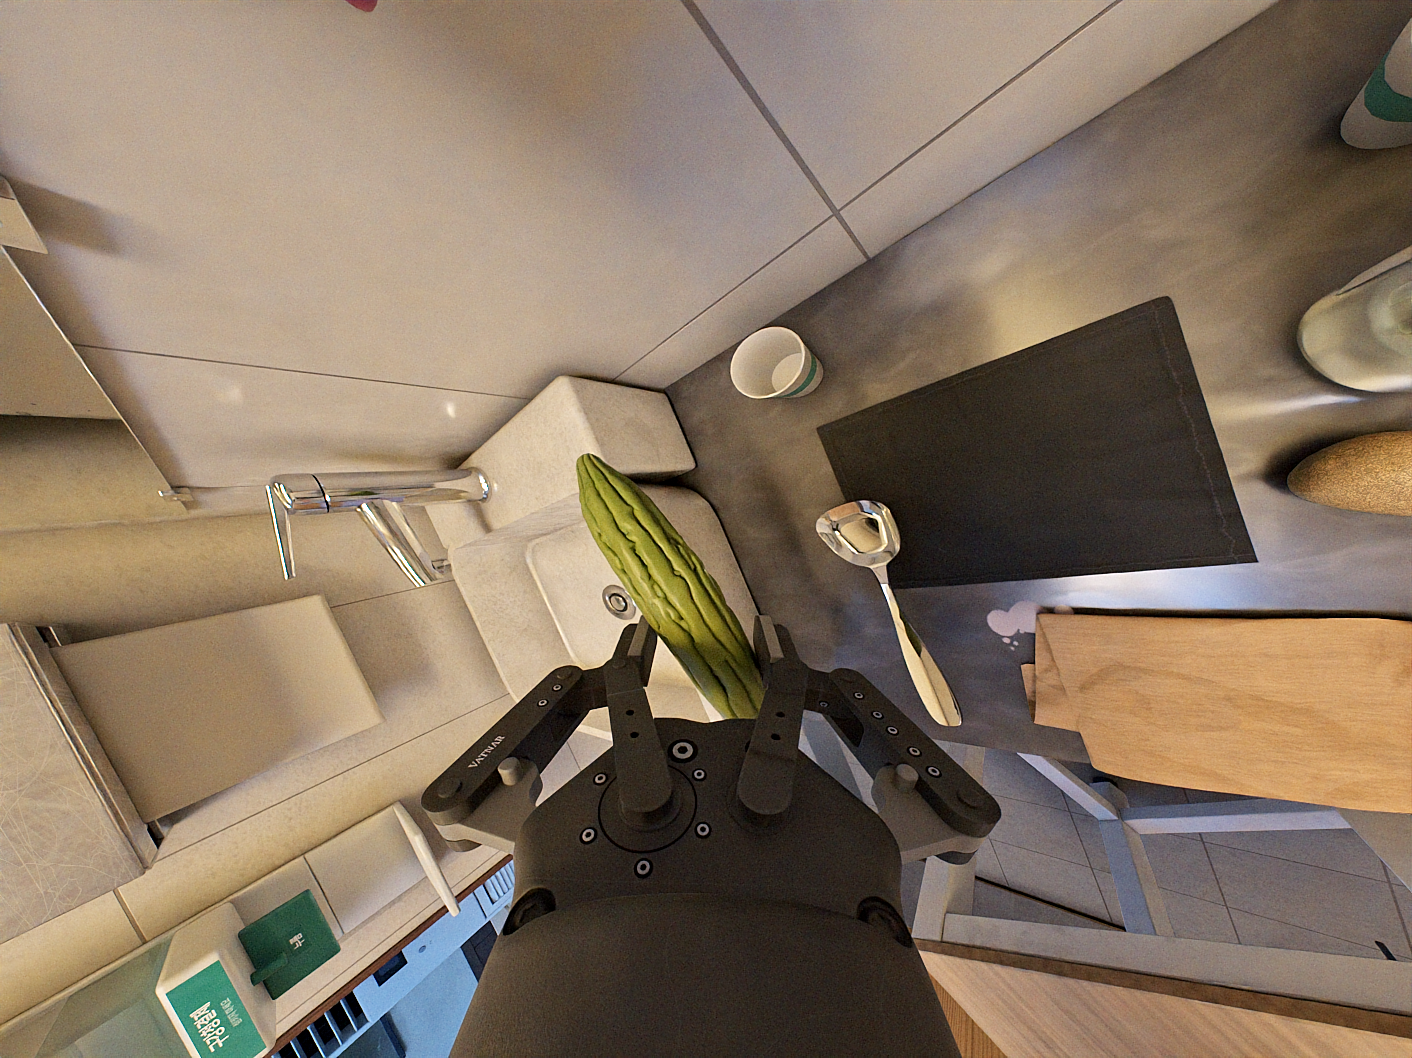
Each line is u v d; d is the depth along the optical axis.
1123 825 0.736
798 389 0.263
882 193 0.191
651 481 0.377
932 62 0.136
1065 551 0.227
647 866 0.076
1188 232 0.169
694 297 0.238
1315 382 0.162
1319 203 0.150
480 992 0.055
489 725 0.564
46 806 0.268
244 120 0.107
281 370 0.213
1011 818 1.006
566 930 0.054
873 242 0.227
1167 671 0.205
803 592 0.344
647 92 0.124
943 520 0.260
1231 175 0.159
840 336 0.264
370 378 0.240
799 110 0.141
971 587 0.263
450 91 0.112
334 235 0.145
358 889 0.425
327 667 0.432
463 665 0.561
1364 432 0.159
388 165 0.127
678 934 0.050
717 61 0.120
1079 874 0.948
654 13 0.106
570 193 0.152
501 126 0.123
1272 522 0.180
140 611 0.377
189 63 0.095
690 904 0.054
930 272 0.225
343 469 0.378
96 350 0.171
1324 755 0.181
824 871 0.075
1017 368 0.215
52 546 0.353
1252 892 0.765
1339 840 0.674
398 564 0.336
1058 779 0.790
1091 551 0.220
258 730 0.385
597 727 0.423
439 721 0.523
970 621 0.270
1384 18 0.133
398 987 1.743
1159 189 0.170
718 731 0.110
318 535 0.486
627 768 0.090
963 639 0.276
